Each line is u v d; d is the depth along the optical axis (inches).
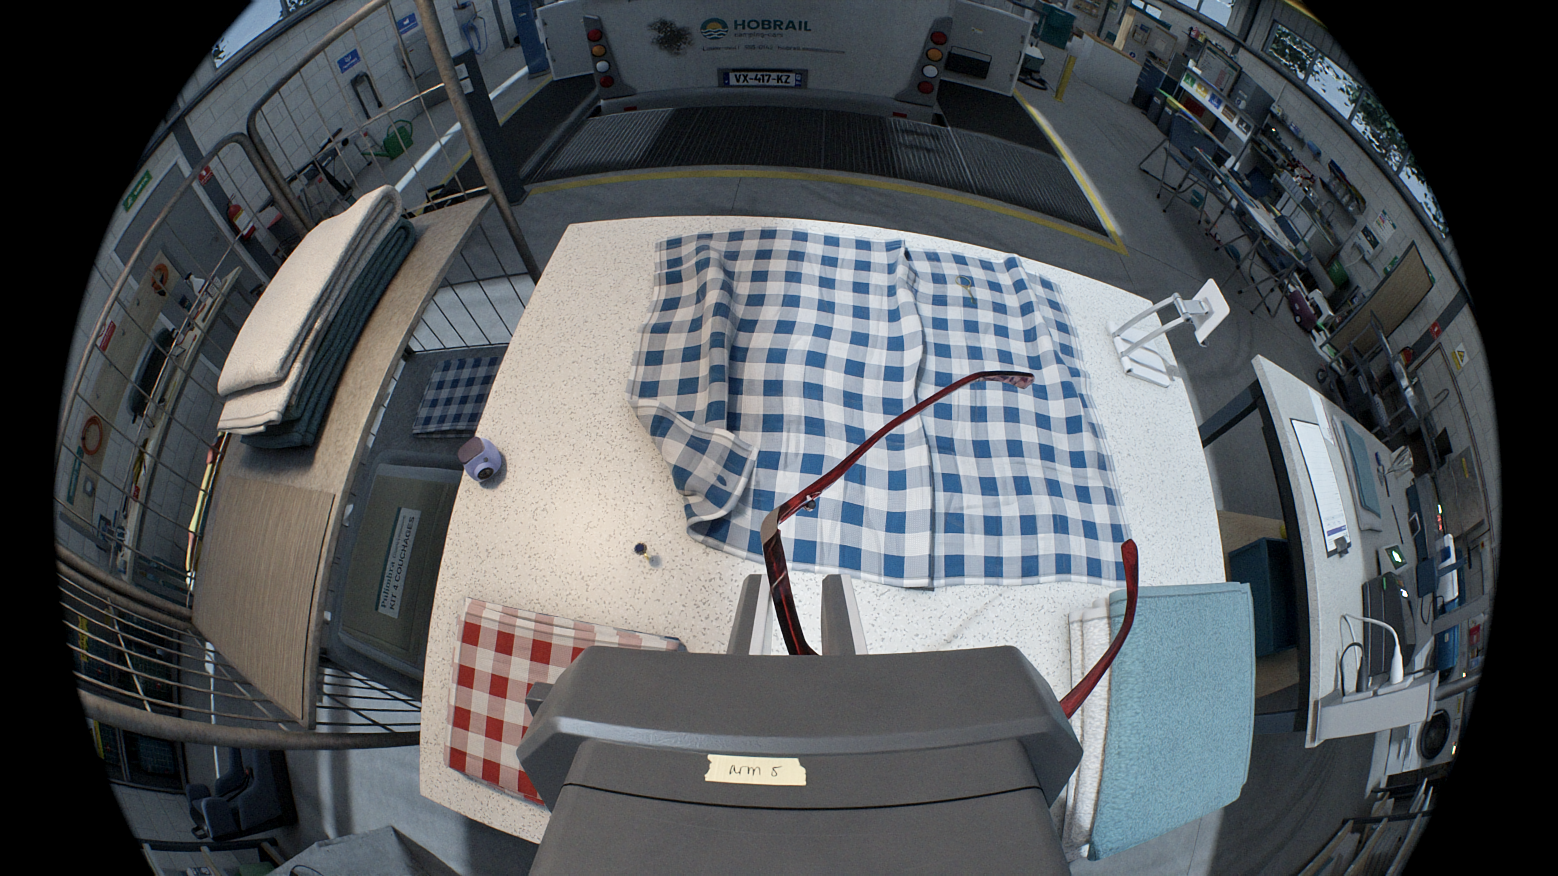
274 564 13.03
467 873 39.22
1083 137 102.77
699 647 17.54
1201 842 38.36
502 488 19.58
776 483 19.68
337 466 14.82
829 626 4.97
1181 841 39.24
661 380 21.29
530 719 15.20
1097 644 14.77
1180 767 11.22
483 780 14.44
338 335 15.80
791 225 25.30
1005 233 76.41
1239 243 94.08
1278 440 23.99
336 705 45.24
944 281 23.93
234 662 11.03
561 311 23.04
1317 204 70.86
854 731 2.93
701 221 25.44
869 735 2.88
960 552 18.79
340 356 16.37
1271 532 48.00
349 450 15.08
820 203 76.78
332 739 12.04
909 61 80.16
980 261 24.69
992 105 103.50
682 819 2.37
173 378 28.65
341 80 64.46
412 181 91.80
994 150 90.03
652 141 86.84
